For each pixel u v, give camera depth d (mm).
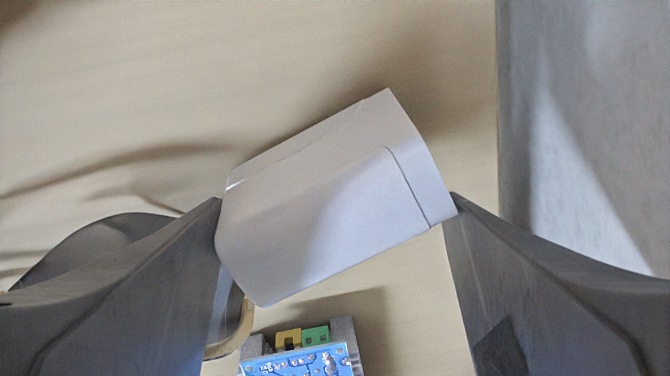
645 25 129
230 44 156
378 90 167
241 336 155
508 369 103
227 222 134
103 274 87
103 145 168
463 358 231
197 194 180
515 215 255
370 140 133
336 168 128
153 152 171
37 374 61
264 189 140
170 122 166
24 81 156
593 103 161
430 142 178
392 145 124
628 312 63
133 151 170
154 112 164
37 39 150
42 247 184
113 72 157
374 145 128
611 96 151
